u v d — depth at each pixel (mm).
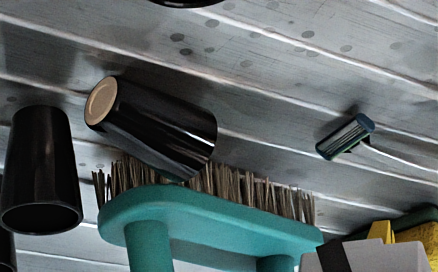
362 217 670
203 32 452
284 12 443
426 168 558
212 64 477
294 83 500
